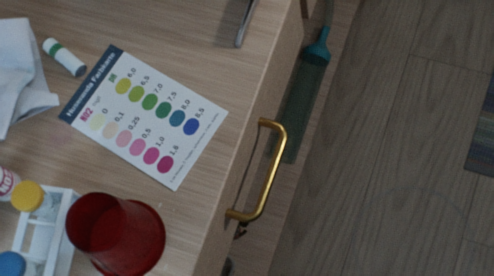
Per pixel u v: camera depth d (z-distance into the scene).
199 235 0.598
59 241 0.576
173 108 0.635
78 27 0.676
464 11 1.443
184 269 0.591
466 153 1.354
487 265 1.286
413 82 1.412
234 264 1.212
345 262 1.323
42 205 0.621
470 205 1.323
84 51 0.667
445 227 1.317
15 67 0.656
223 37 0.651
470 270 1.288
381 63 1.433
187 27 0.659
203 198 0.607
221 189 0.608
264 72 0.636
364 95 1.418
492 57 1.405
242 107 0.627
